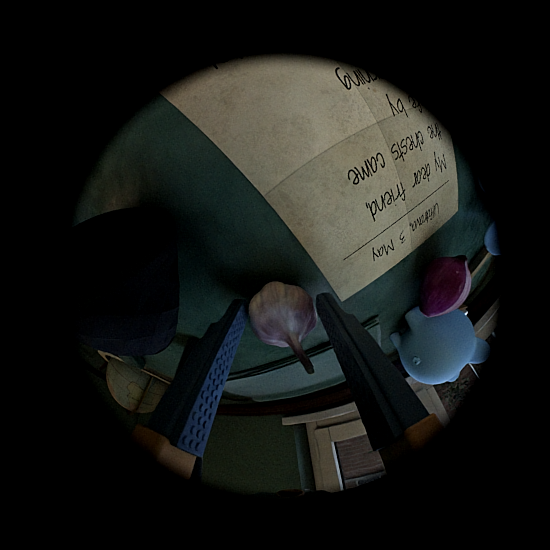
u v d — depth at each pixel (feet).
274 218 0.279
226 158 0.199
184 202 0.232
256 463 0.866
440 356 0.341
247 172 0.217
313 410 1.182
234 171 0.215
